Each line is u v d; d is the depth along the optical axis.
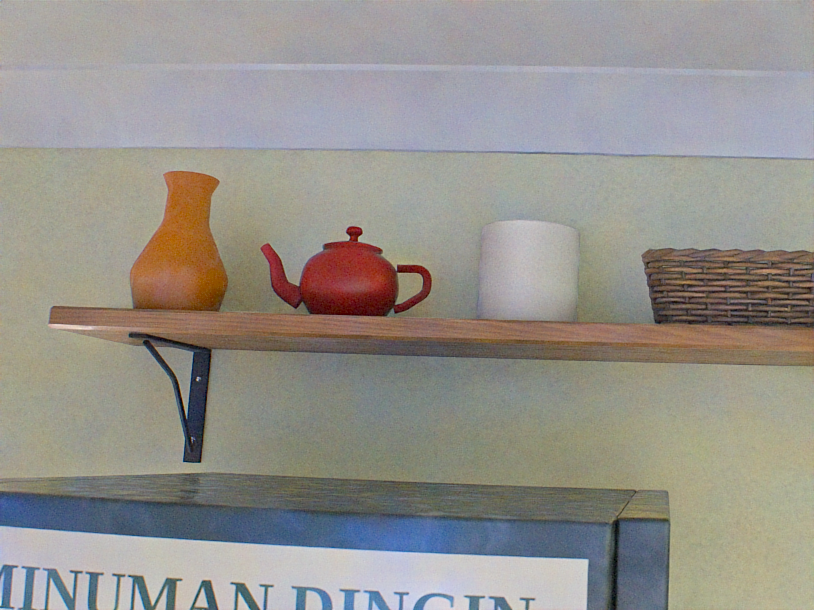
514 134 1.305
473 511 0.708
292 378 1.259
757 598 1.200
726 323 1.106
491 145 1.308
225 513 0.652
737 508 1.222
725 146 1.303
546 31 1.144
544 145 1.307
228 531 0.649
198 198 1.182
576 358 1.223
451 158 1.315
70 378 1.260
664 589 0.688
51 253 1.294
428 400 1.252
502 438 1.242
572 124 1.299
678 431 1.242
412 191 1.307
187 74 1.263
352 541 0.648
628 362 1.259
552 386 1.254
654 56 1.210
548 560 0.644
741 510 1.222
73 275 1.288
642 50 1.192
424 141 1.309
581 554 0.645
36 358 1.266
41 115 1.308
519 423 1.245
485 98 1.285
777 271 1.097
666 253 1.104
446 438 1.242
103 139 1.316
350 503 0.739
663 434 1.241
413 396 1.253
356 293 1.122
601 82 1.261
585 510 0.764
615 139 1.304
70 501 0.654
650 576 0.690
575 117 1.297
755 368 1.256
